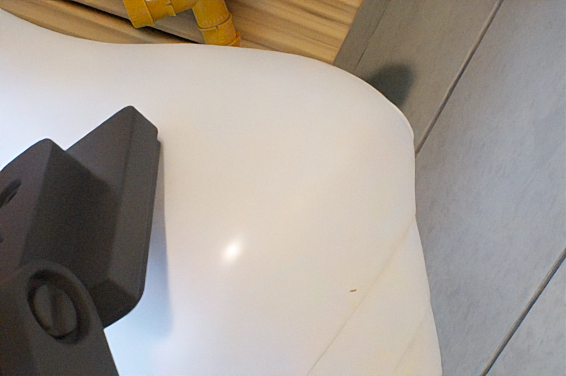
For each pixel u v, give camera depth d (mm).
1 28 165
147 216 117
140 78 152
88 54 164
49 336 93
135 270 108
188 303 127
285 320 131
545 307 475
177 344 128
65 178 121
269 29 394
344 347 140
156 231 131
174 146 137
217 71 151
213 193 131
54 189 117
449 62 630
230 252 127
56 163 121
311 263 132
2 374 91
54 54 163
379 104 153
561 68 515
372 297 142
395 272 147
